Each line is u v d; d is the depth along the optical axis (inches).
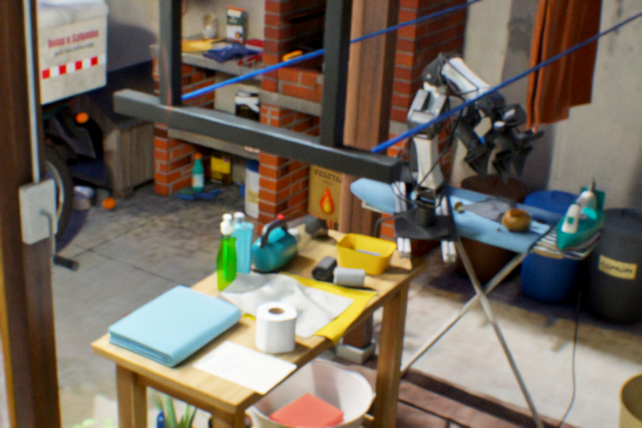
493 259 187.40
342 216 155.02
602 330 174.78
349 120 148.95
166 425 126.79
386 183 40.55
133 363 98.13
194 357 99.40
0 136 87.87
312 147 42.00
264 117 194.75
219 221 210.23
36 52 86.67
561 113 95.97
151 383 101.18
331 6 39.50
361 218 152.29
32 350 95.70
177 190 224.04
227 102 225.67
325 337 104.41
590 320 177.99
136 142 216.85
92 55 172.65
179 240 200.56
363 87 145.02
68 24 165.69
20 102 86.58
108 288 180.15
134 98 46.74
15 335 95.77
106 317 170.41
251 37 216.58
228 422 95.63
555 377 159.76
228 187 228.09
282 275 116.99
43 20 160.60
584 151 183.60
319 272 115.26
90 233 201.42
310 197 209.28
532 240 126.21
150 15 230.20
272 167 197.65
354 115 148.29
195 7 222.38
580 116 181.98
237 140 44.08
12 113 86.15
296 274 117.52
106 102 211.72
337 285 115.45
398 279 117.64
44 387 98.47
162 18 44.39
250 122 44.23
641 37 171.59
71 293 177.63
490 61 188.29
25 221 89.56
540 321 176.82
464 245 189.43
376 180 40.77
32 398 97.51
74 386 150.46
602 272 175.35
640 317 178.18
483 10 185.90
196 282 184.15
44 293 95.19
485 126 192.97
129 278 184.20
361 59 145.05
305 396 129.76
